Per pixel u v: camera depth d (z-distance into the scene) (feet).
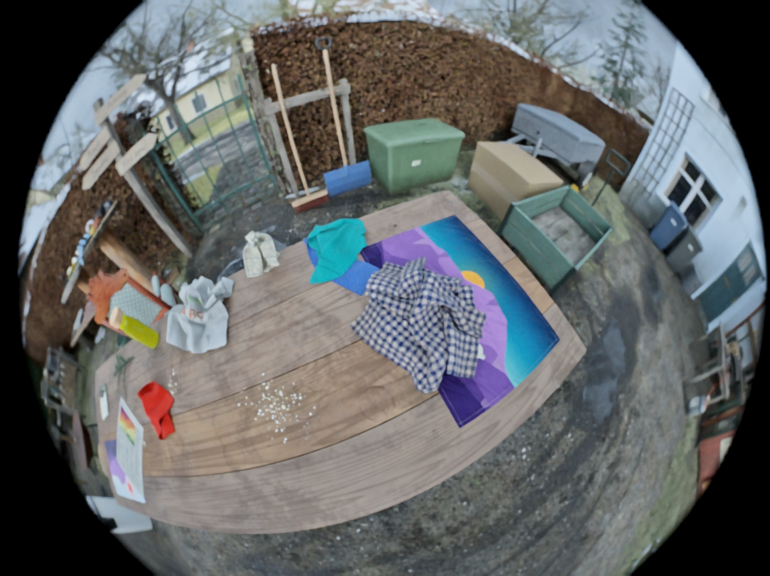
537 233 3.202
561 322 1.501
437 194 2.350
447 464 1.021
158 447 0.765
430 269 1.785
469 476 2.590
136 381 1.051
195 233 5.351
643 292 4.365
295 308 1.605
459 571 1.298
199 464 0.829
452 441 1.104
